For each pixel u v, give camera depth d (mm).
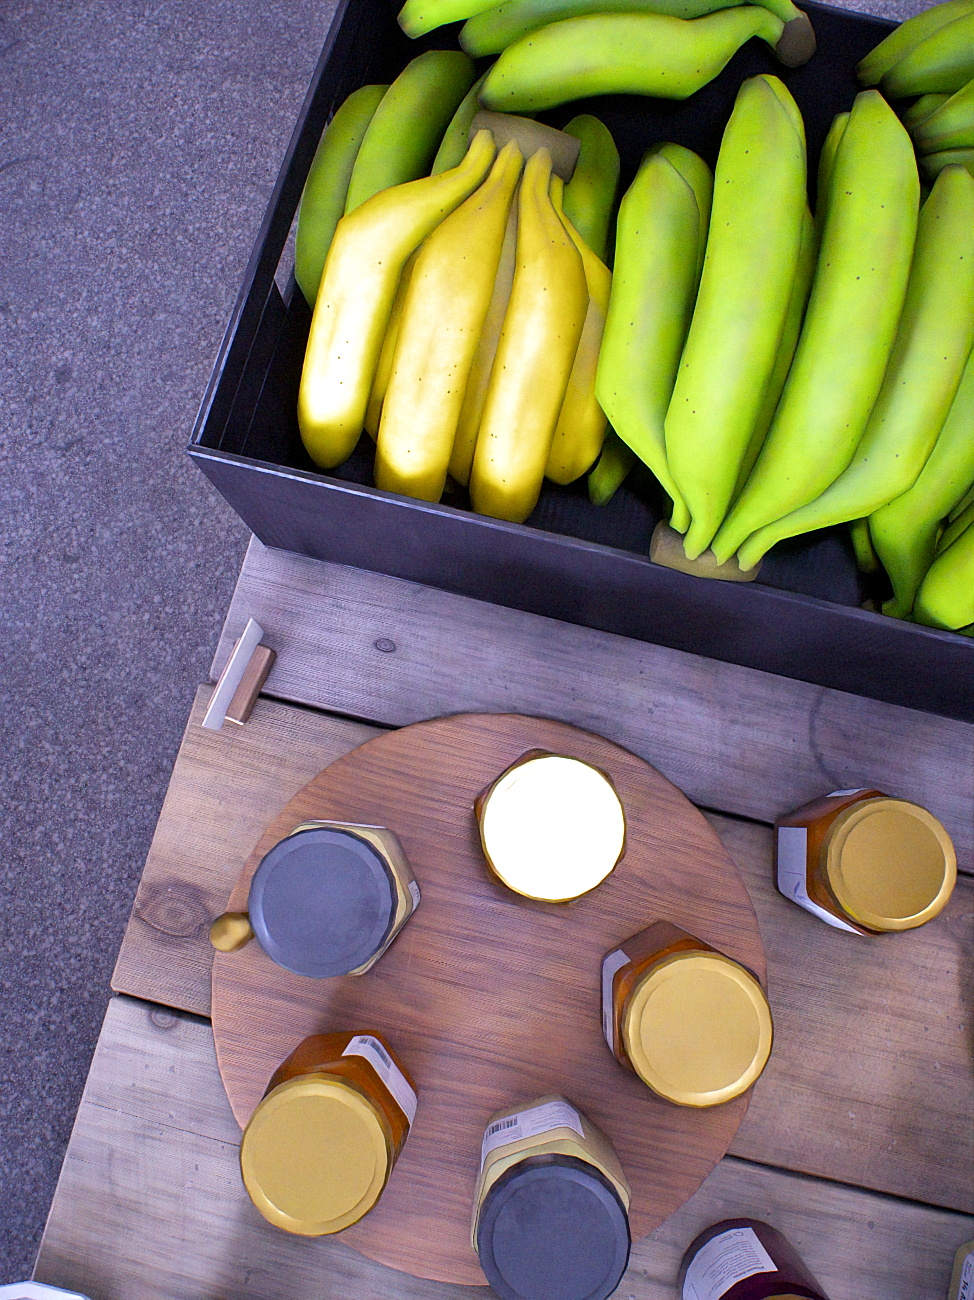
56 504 1261
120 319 1305
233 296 1310
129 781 1202
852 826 481
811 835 504
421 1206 502
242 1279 535
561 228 405
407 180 472
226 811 579
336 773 540
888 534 446
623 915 527
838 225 348
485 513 466
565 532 602
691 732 587
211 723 545
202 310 1307
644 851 533
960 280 364
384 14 551
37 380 1290
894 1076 554
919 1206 544
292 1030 517
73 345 1298
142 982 562
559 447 475
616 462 564
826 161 440
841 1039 558
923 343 367
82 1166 545
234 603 599
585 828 439
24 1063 1146
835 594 596
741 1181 544
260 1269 536
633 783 539
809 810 542
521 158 411
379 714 588
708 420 355
